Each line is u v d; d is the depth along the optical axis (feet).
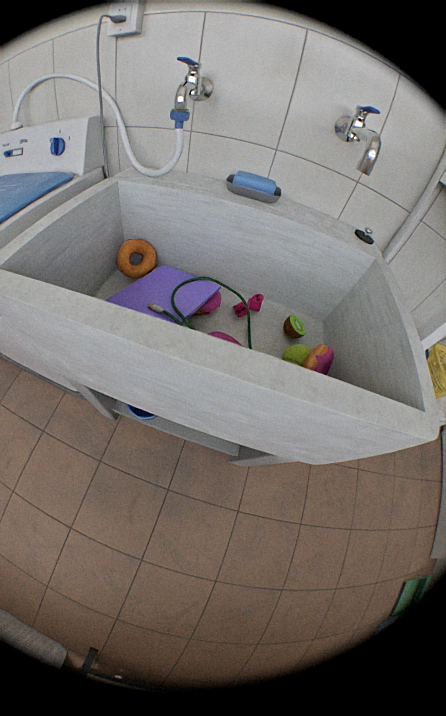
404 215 1.117
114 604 1.619
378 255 1.169
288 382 0.598
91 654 0.969
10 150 1.344
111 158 1.586
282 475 2.699
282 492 2.569
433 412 0.567
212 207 1.321
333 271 1.358
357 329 1.214
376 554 1.915
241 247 1.493
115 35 0.624
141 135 1.369
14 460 2.438
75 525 2.137
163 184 1.324
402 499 2.382
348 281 1.364
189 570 1.977
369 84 0.537
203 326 1.588
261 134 1.145
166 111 1.173
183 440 2.890
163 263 1.859
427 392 0.615
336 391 0.594
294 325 1.508
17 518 2.027
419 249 1.231
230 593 1.807
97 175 1.523
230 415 0.865
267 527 2.309
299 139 1.079
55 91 1.068
